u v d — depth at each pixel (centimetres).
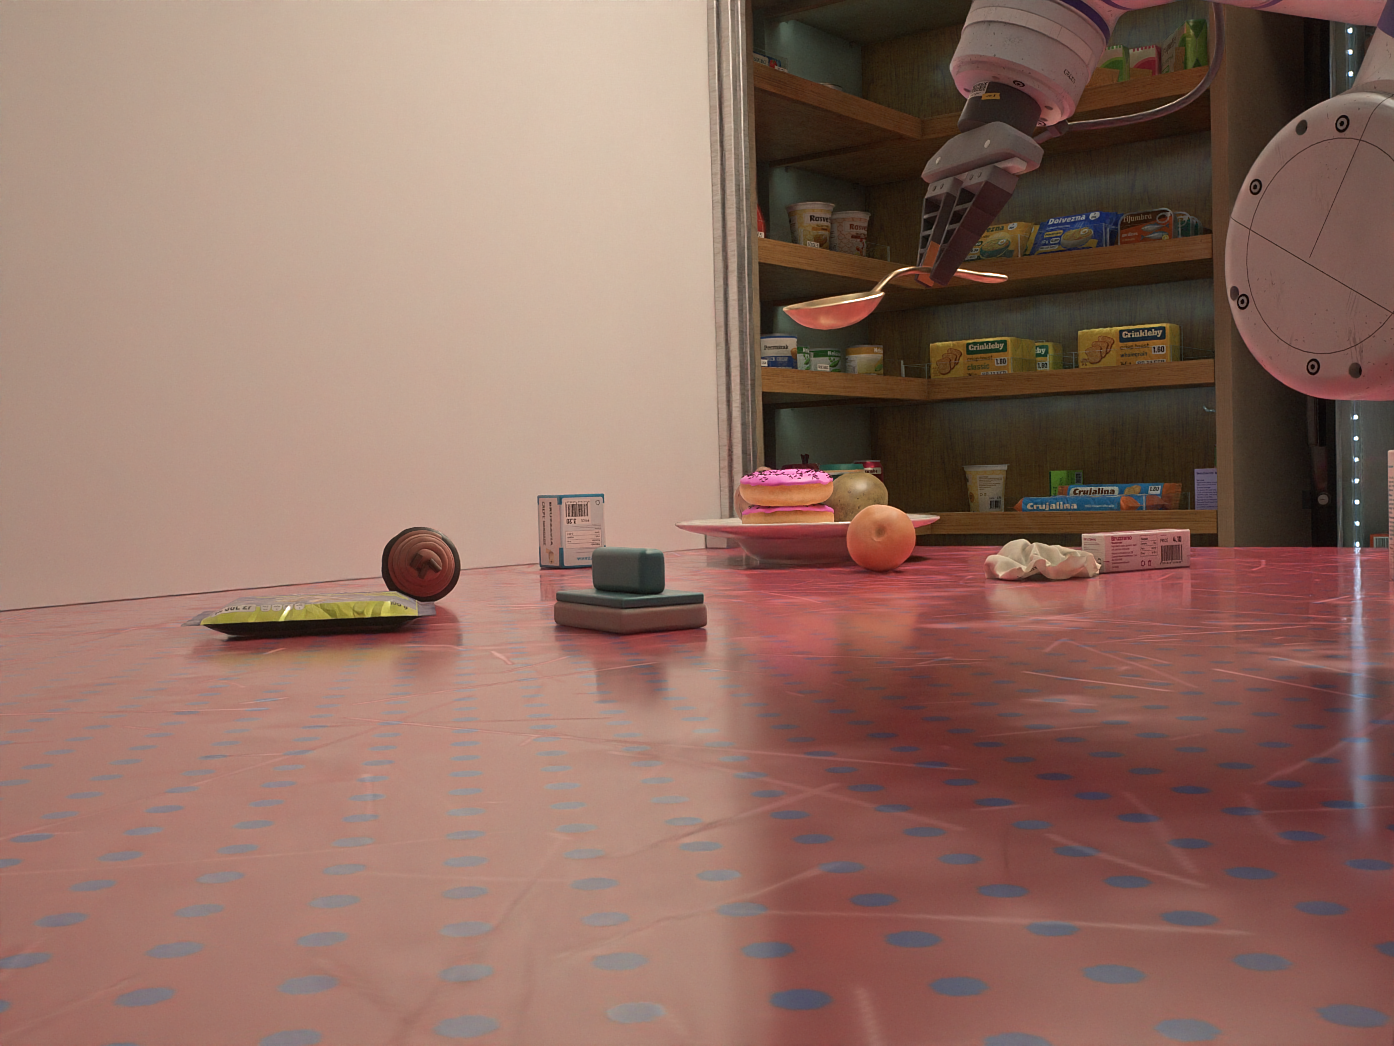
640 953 31.5
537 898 35.9
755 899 35.3
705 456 217.2
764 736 57.5
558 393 192.1
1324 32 260.7
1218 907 33.6
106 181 141.7
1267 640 84.2
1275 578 129.7
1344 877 35.7
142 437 144.6
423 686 74.8
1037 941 31.5
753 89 262.1
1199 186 316.0
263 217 155.9
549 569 174.5
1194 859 37.8
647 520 206.4
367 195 167.0
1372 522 277.4
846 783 48.3
